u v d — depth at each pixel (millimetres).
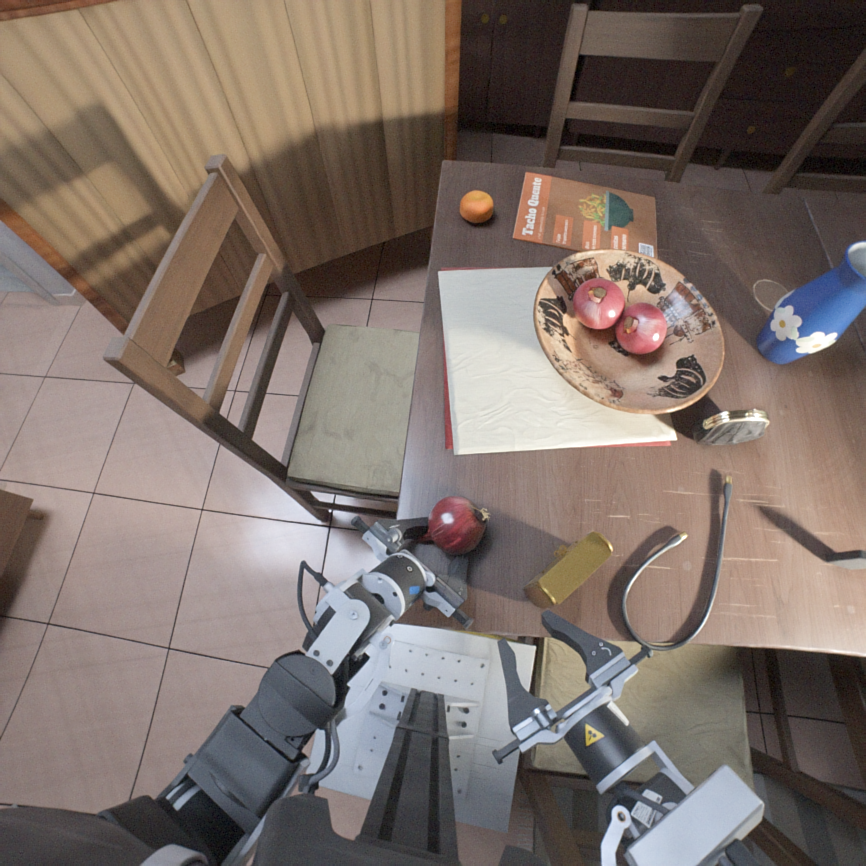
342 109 1041
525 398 677
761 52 1519
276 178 1132
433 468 639
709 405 665
